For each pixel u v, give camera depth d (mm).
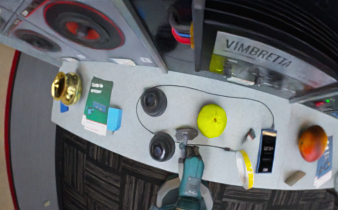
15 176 811
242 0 105
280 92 396
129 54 419
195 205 279
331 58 93
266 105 454
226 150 464
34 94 1141
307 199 1078
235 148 465
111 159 1504
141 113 526
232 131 471
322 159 383
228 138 472
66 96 481
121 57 458
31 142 1134
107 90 552
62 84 533
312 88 166
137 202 1427
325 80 123
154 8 193
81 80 588
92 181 1538
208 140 482
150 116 511
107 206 1487
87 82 580
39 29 242
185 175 310
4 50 570
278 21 100
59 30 264
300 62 124
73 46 386
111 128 510
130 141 527
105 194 1498
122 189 1464
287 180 410
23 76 925
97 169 1531
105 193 1499
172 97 511
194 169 309
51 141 1506
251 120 461
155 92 455
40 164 1278
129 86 540
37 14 173
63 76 468
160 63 418
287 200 1145
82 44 364
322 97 254
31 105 1111
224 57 193
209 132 411
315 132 326
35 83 1131
